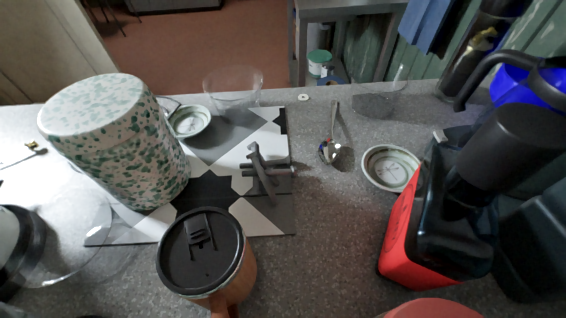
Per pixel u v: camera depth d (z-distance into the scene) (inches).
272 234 13.58
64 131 10.00
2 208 13.19
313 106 20.53
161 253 8.83
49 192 16.20
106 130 10.14
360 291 11.72
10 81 62.81
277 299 11.66
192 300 8.44
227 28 113.80
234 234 9.24
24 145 17.95
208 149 17.83
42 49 56.79
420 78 36.13
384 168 15.78
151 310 11.61
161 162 13.08
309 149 17.54
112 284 12.41
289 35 70.99
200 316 11.36
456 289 11.58
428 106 19.88
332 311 11.25
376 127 18.63
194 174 16.45
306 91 21.88
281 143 17.88
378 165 15.95
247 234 13.64
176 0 122.64
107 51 58.20
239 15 122.79
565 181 8.37
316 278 12.17
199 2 123.80
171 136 13.71
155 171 13.00
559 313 10.79
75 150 10.25
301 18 38.14
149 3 123.11
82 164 11.00
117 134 10.48
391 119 19.11
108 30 118.75
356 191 15.19
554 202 8.74
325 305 11.42
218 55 98.19
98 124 10.18
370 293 11.64
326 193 15.20
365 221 13.93
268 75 87.45
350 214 14.24
